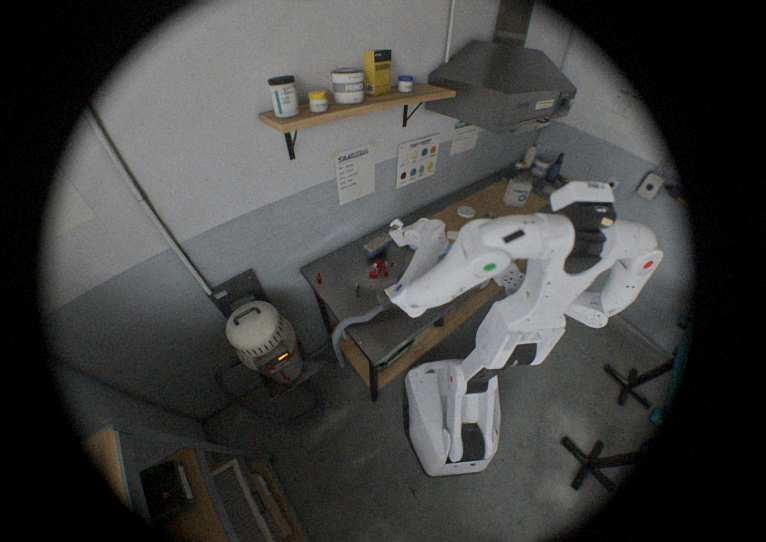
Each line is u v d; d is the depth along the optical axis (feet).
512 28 2.704
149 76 1.548
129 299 2.567
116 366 2.919
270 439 4.908
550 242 1.499
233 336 3.151
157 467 2.126
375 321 3.422
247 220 2.994
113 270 2.269
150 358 3.244
